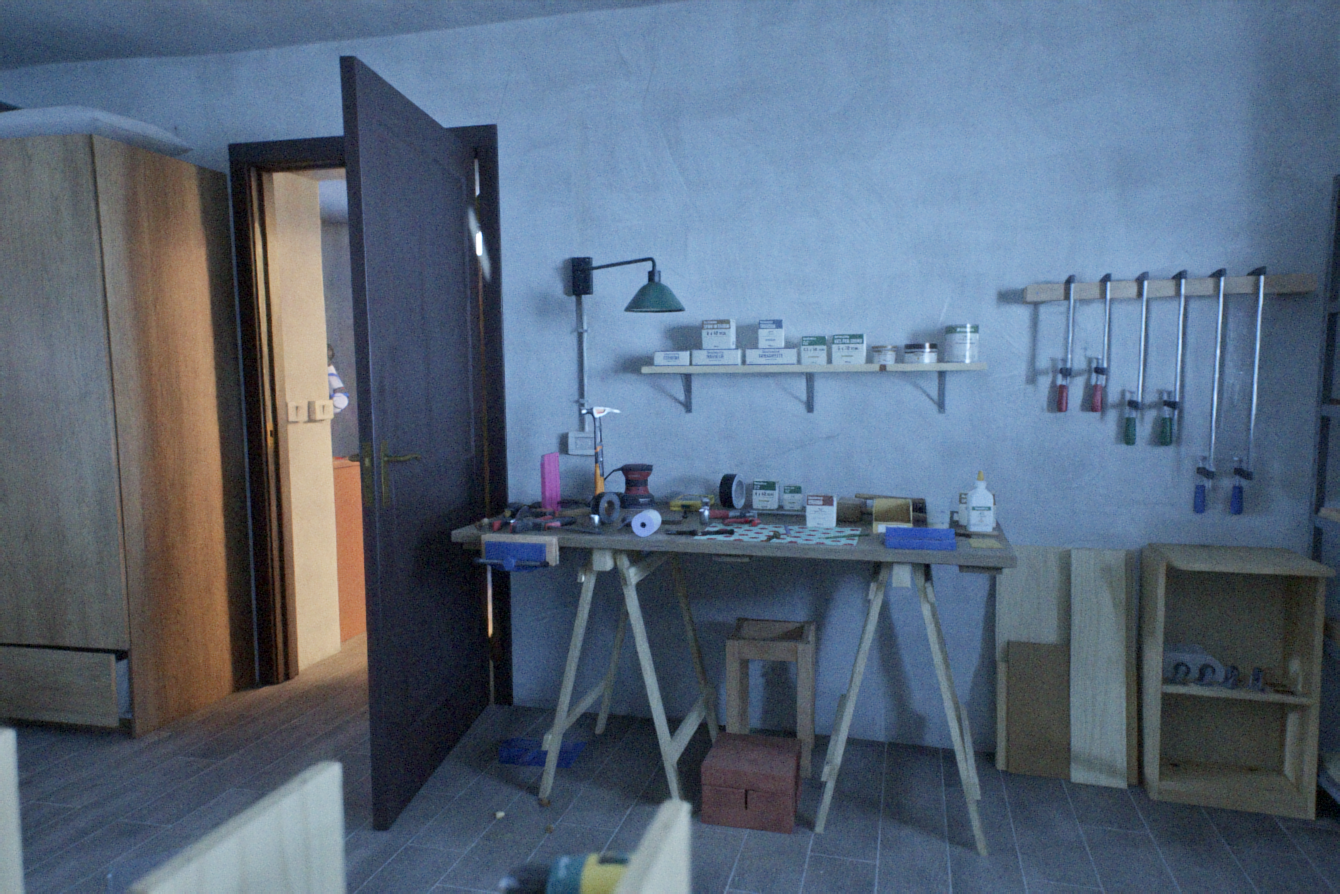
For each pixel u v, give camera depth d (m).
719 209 2.984
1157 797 2.612
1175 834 2.426
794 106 2.890
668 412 3.098
